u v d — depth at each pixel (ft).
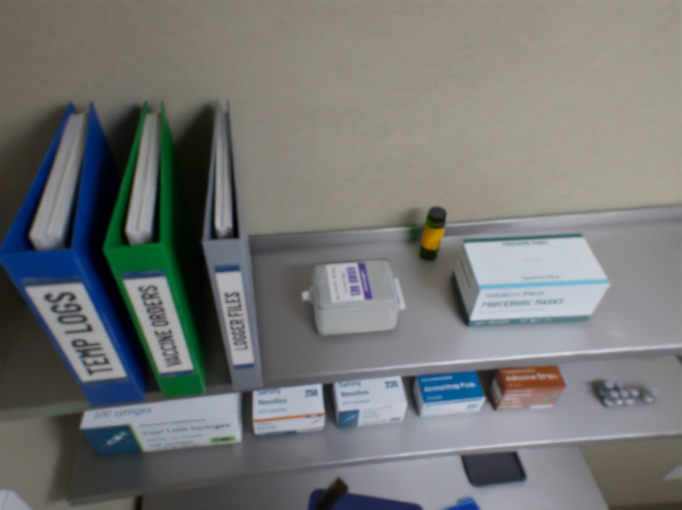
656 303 2.983
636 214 3.334
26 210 1.935
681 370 3.926
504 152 2.901
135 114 2.478
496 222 3.228
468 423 3.589
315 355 2.689
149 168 2.111
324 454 3.419
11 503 2.680
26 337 2.720
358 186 2.937
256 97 2.483
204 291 2.935
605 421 3.646
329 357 2.684
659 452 6.330
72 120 2.298
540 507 5.096
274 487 5.110
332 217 3.080
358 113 2.608
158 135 2.258
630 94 2.750
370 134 2.703
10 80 2.318
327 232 3.124
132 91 2.400
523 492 5.172
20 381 2.567
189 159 2.680
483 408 3.664
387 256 3.149
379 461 3.457
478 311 2.741
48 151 2.113
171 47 2.283
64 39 2.222
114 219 1.891
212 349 2.696
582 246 2.829
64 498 3.649
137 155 2.184
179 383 2.447
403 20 2.320
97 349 2.185
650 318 2.916
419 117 2.670
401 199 3.047
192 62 2.336
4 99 2.373
